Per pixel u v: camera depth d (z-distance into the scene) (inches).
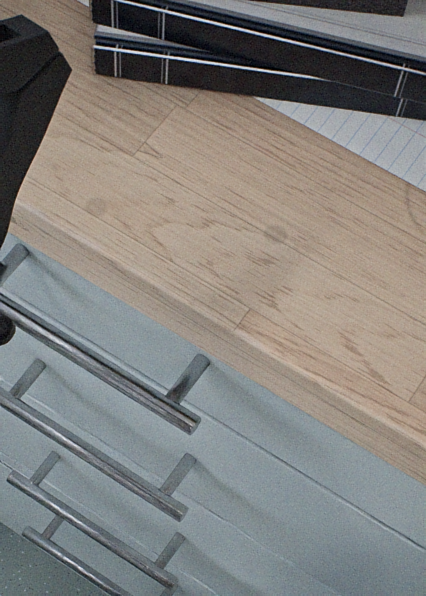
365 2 21.88
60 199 22.12
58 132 22.76
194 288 21.41
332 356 20.91
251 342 21.04
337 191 22.40
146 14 22.18
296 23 21.98
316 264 21.70
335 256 21.79
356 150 22.78
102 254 21.74
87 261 22.34
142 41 22.72
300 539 31.16
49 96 15.91
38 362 31.89
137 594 47.68
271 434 26.76
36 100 15.80
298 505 29.29
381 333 21.14
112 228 21.89
